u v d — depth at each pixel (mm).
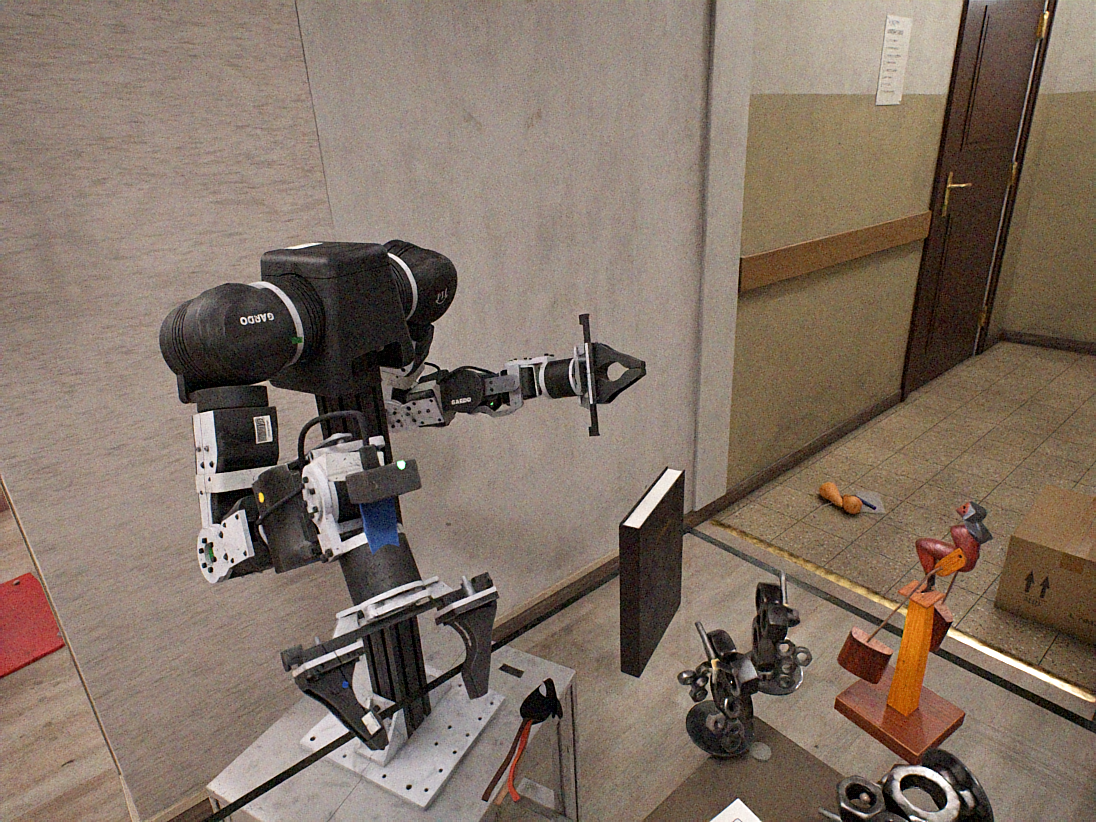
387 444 901
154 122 1061
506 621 1891
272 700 1472
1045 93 3664
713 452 2361
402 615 527
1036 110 3642
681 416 2211
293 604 1444
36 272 1013
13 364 1023
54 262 1024
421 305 901
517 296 1629
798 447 2828
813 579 2117
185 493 1237
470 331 1564
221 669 1375
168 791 1368
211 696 1376
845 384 2970
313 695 483
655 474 2199
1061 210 3869
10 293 999
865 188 2627
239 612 1368
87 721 1724
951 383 3631
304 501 545
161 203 1095
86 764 1601
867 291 2873
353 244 803
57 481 1100
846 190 2534
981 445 2928
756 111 2053
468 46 1376
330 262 734
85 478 1126
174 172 1096
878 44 2413
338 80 1226
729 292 2173
